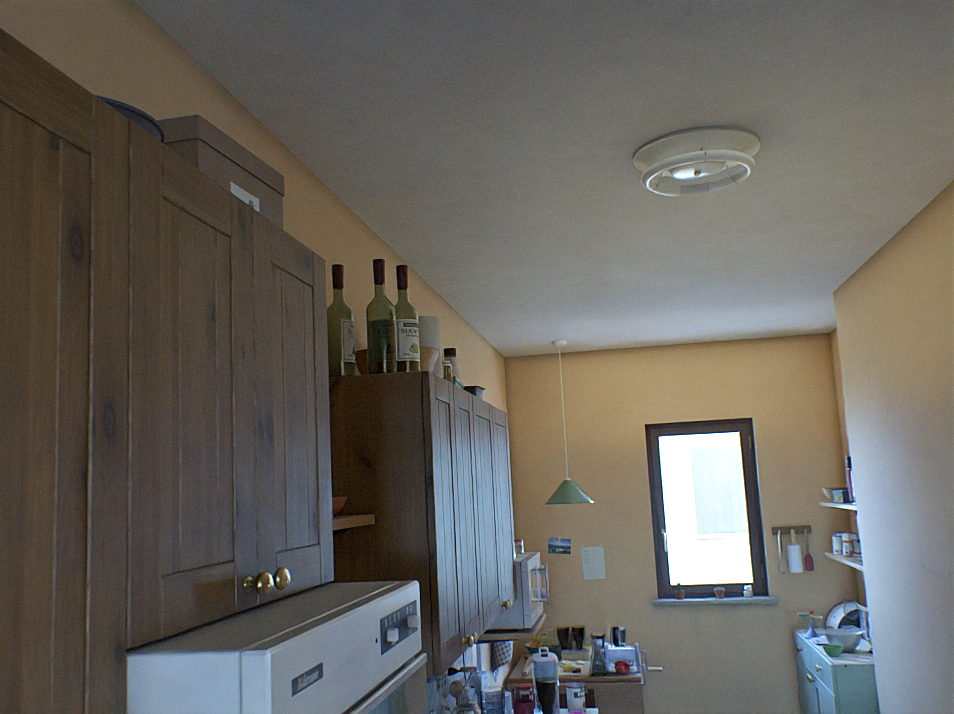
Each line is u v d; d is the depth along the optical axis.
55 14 1.365
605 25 1.767
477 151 2.391
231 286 1.137
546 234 3.216
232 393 1.118
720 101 2.153
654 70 1.972
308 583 1.322
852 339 4.218
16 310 0.731
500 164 2.496
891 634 3.941
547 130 2.273
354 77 1.932
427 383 2.175
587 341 5.702
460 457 2.498
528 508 6.040
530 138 2.320
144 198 0.939
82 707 0.779
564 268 3.738
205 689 0.832
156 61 1.661
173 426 0.968
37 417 0.747
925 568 3.405
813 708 5.148
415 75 1.937
